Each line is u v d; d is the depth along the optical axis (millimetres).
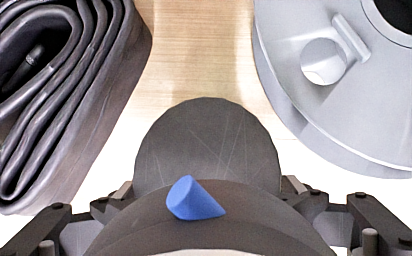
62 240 167
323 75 300
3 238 298
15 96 257
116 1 265
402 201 280
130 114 310
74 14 266
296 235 76
